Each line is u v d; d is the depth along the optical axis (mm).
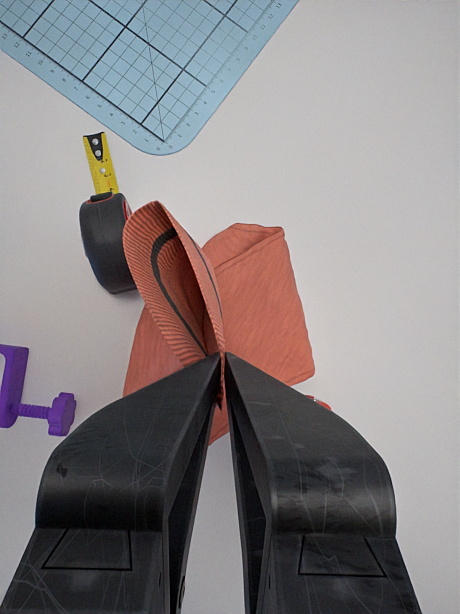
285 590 61
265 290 295
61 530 67
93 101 309
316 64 323
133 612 58
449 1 332
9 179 305
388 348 313
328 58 324
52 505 67
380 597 61
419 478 308
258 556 96
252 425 86
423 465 309
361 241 316
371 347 312
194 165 313
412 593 61
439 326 316
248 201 314
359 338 312
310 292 312
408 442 309
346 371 310
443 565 305
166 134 311
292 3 322
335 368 309
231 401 124
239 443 117
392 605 60
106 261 251
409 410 311
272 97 320
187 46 316
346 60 324
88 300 303
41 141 308
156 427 82
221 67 316
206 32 317
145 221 189
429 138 324
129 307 304
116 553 64
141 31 315
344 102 322
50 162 307
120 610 58
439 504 308
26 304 300
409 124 324
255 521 101
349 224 317
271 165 316
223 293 292
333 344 311
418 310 316
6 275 301
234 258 292
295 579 62
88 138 302
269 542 69
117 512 67
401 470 308
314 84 322
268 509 70
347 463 71
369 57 326
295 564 64
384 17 328
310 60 323
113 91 311
